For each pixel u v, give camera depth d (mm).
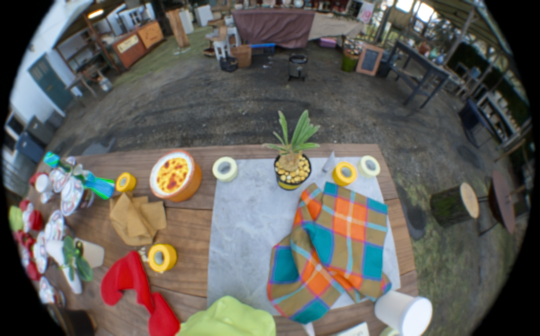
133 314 154
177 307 180
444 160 1193
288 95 1690
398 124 1473
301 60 1574
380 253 223
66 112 2184
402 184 1071
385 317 138
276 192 301
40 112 1277
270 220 272
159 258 219
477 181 1002
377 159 341
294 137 195
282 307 186
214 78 1975
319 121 1456
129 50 2627
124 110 1739
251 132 1381
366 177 312
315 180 314
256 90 1754
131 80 2352
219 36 2061
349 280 192
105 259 204
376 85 1938
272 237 255
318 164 334
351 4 1733
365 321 161
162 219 265
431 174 1107
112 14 2658
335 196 290
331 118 1483
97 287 163
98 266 191
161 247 217
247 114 1515
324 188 302
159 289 194
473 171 1086
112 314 139
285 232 260
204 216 276
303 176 263
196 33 4055
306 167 262
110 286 172
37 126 1150
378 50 1762
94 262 175
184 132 1408
